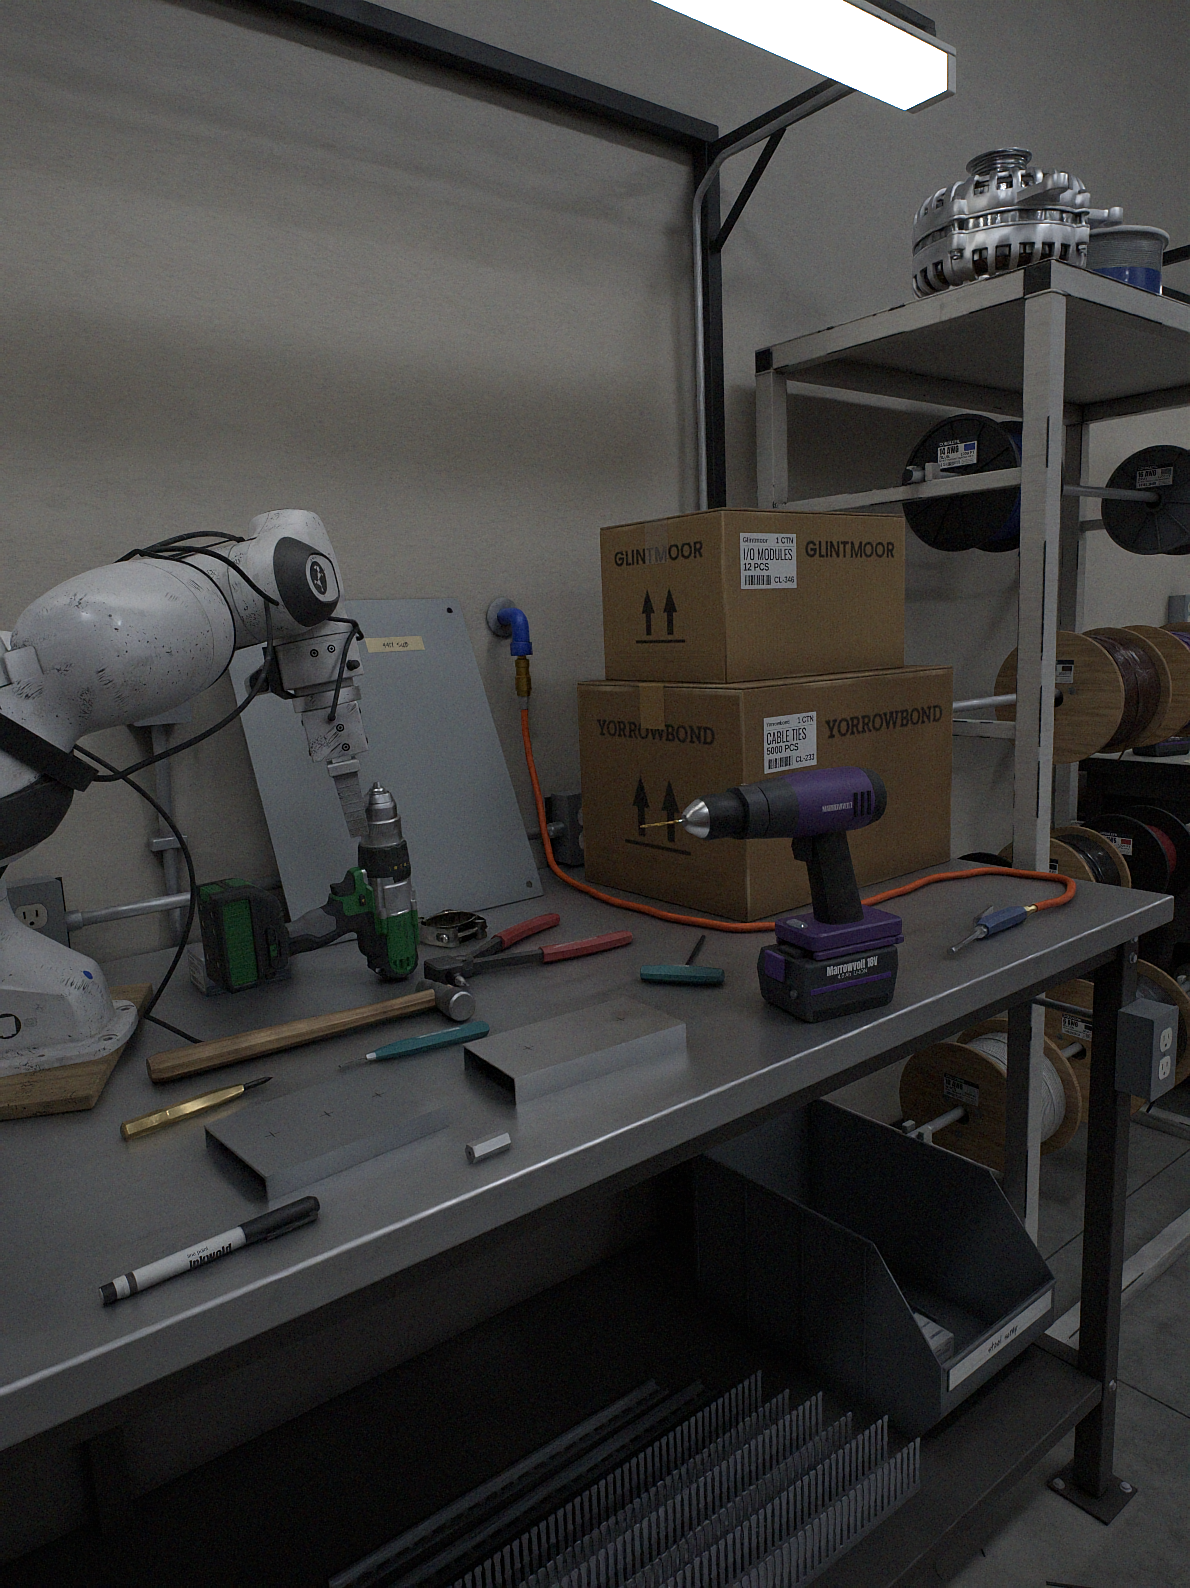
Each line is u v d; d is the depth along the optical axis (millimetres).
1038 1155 1642
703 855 1362
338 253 1412
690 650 1375
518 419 1613
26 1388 549
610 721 1473
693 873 1381
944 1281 1639
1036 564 1483
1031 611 1498
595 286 1676
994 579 2461
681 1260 1780
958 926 1268
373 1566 1217
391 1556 1230
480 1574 1131
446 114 1487
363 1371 1515
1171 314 1627
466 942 1289
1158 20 2663
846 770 1000
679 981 1102
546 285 1619
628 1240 1819
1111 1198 1414
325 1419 1452
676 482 1824
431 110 1472
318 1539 1258
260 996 1126
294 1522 1284
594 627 1746
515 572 1639
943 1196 1619
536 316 1614
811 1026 980
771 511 1343
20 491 1210
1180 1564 1392
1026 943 1193
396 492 1500
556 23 1582
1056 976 1270
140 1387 588
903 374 2035
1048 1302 1475
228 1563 1230
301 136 1365
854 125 2008
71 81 1198
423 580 1542
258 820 1425
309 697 1073
